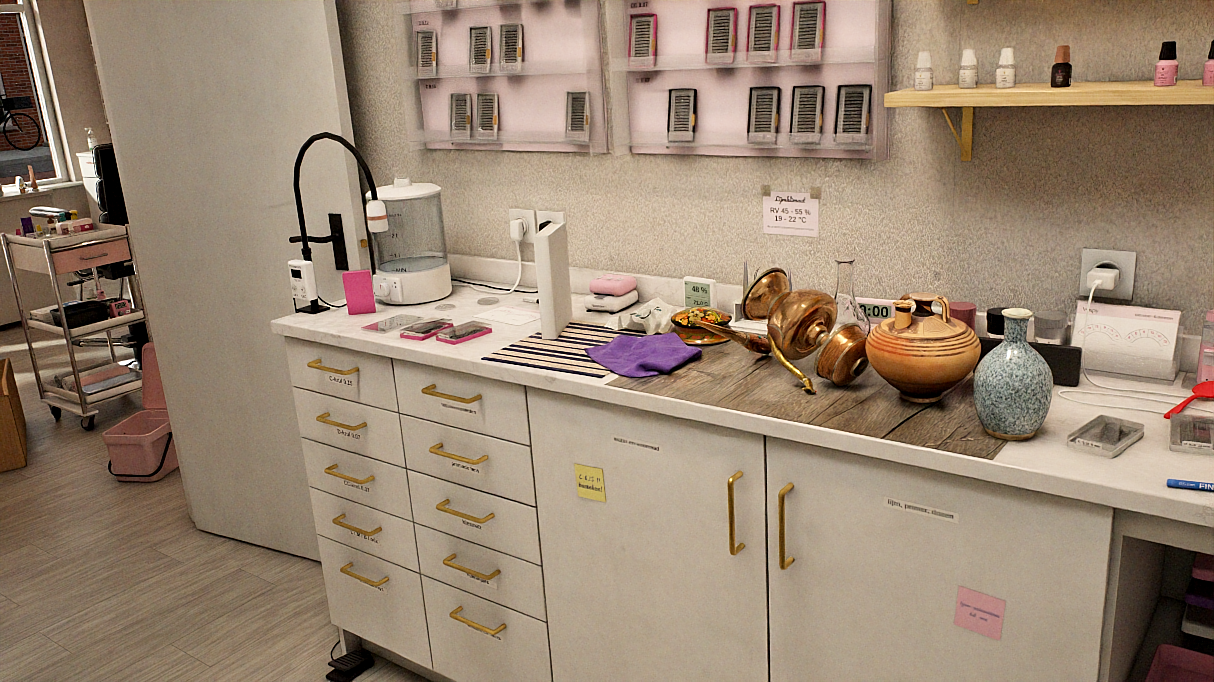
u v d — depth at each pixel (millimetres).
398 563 2258
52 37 7408
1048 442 1386
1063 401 1525
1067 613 1343
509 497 1966
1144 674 1534
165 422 3873
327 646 2598
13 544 3271
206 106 2690
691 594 1745
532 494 1923
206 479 3174
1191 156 1535
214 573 3004
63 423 4354
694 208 2104
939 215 1795
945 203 1783
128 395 4666
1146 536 1272
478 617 2133
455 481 2054
